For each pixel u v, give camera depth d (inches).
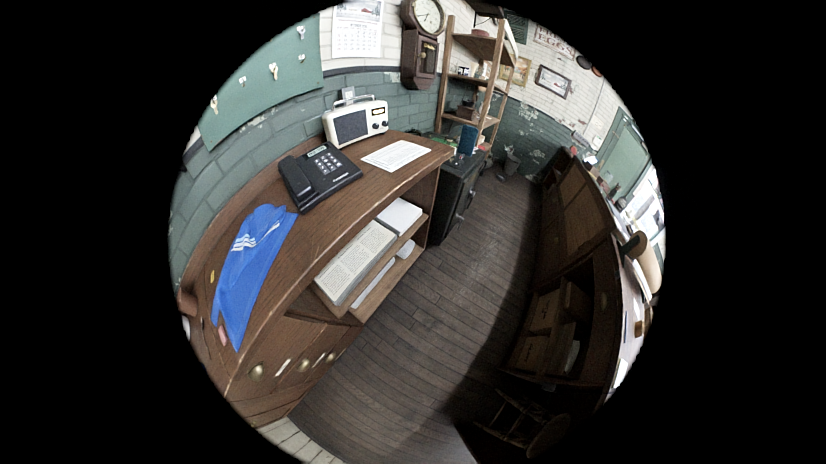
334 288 21.85
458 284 45.13
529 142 66.91
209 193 6.05
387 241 27.10
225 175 7.60
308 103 12.43
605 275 13.16
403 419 22.24
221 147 5.13
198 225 5.30
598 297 13.01
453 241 53.39
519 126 63.76
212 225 7.51
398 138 20.80
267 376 7.39
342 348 26.88
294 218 11.24
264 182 13.44
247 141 8.31
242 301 6.56
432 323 38.67
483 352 33.89
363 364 31.00
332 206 12.32
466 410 23.72
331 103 15.30
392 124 28.95
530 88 40.64
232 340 4.38
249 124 7.13
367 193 13.31
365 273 25.10
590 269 21.10
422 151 18.31
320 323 14.90
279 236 10.20
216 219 7.98
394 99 24.09
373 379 28.89
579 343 16.19
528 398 20.46
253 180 11.68
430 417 22.85
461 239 54.04
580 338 17.72
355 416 21.08
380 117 18.54
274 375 8.57
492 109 65.93
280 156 13.86
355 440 15.16
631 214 29.70
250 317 6.23
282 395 10.46
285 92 8.06
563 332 19.46
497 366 30.75
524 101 49.51
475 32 11.55
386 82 19.38
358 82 15.62
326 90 12.91
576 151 47.53
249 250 8.38
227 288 6.24
